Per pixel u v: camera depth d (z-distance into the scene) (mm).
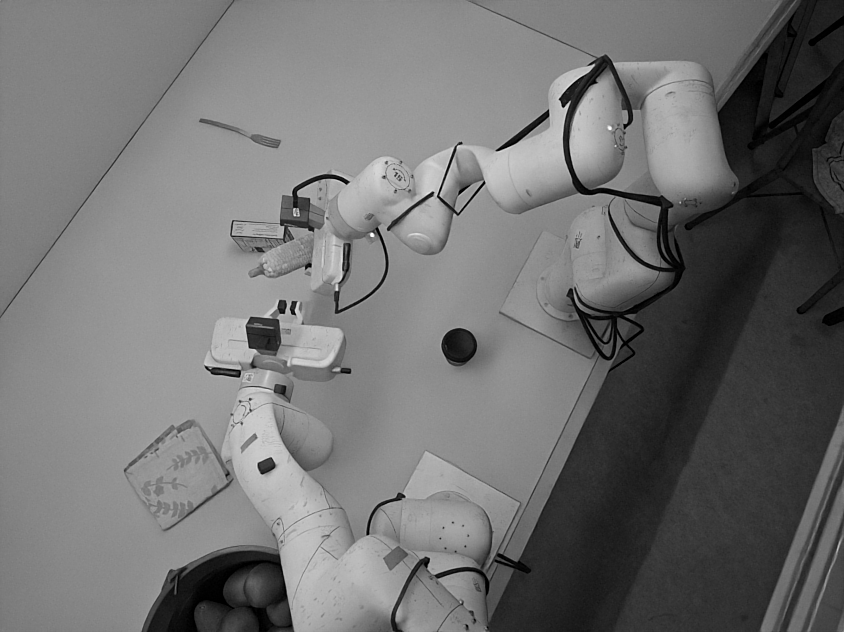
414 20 1496
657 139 746
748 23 1193
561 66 1460
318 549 680
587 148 722
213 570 1008
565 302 1230
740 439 1997
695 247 2165
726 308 2108
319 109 1437
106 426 1257
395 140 1415
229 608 1084
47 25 1094
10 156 1153
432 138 1415
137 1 1250
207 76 1462
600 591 1886
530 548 1920
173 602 984
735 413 2018
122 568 1188
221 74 1463
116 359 1292
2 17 1013
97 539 1202
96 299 1325
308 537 692
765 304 2110
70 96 1212
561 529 1933
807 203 2203
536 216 1364
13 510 1217
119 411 1264
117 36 1247
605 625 1862
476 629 629
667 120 738
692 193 727
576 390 1266
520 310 1299
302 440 821
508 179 789
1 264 1254
